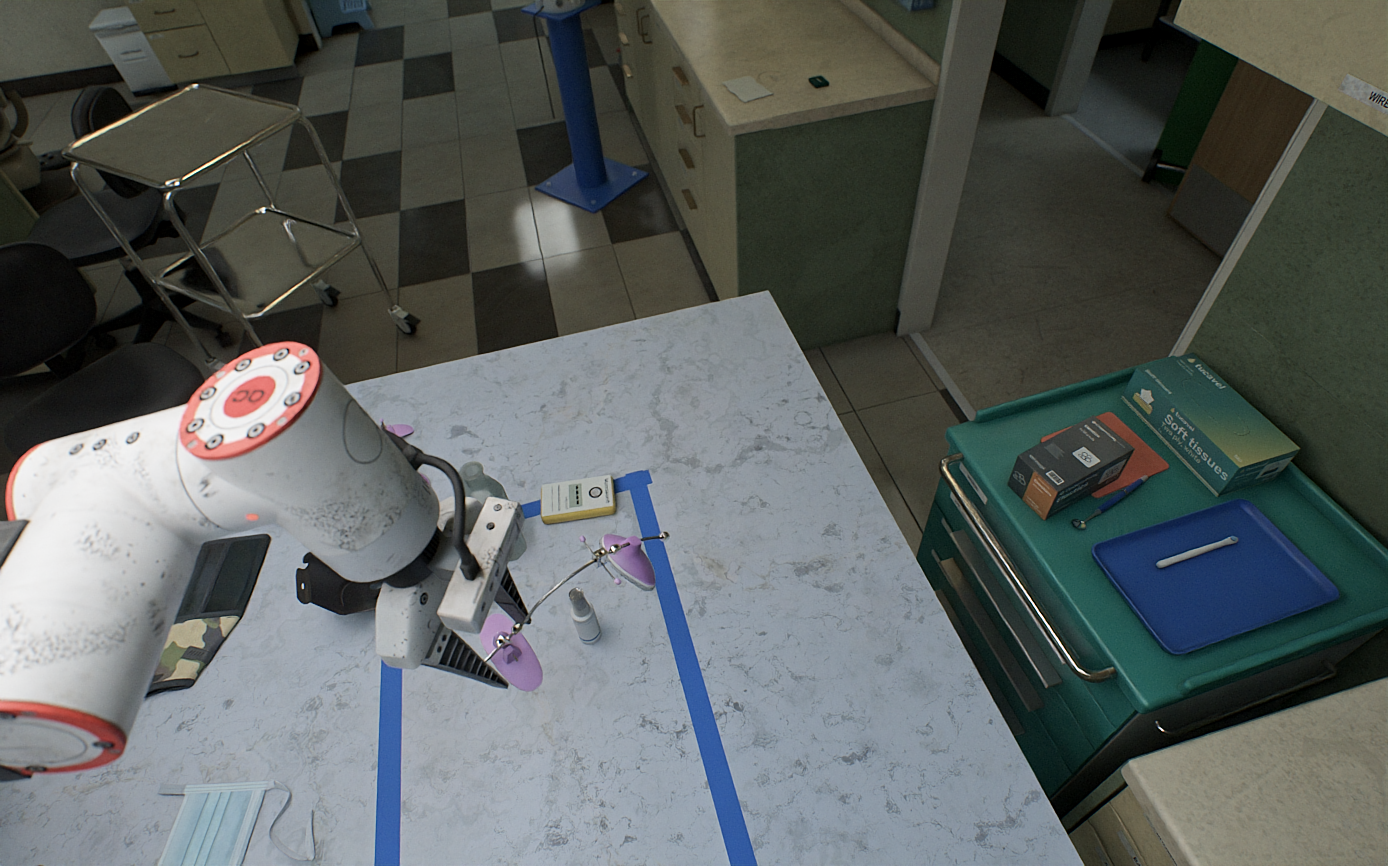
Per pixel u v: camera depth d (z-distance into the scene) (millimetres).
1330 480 1198
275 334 2936
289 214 2655
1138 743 1176
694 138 2541
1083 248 2985
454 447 1248
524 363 1377
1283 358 1230
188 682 982
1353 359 1118
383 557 459
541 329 2856
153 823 879
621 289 2992
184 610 1050
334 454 403
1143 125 3599
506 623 671
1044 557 1122
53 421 1962
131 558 377
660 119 3109
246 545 1122
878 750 884
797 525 1103
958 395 2490
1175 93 3793
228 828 866
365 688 975
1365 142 1035
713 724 916
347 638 1024
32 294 1941
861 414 2465
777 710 923
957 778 858
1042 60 3690
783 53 2263
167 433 400
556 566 1081
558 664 980
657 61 2882
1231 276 1291
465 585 485
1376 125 715
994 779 855
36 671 327
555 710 940
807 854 816
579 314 2903
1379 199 1034
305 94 4439
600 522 1128
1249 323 1277
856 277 2496
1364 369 1106
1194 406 1204
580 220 3346
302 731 942
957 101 2075
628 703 940
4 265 1874
